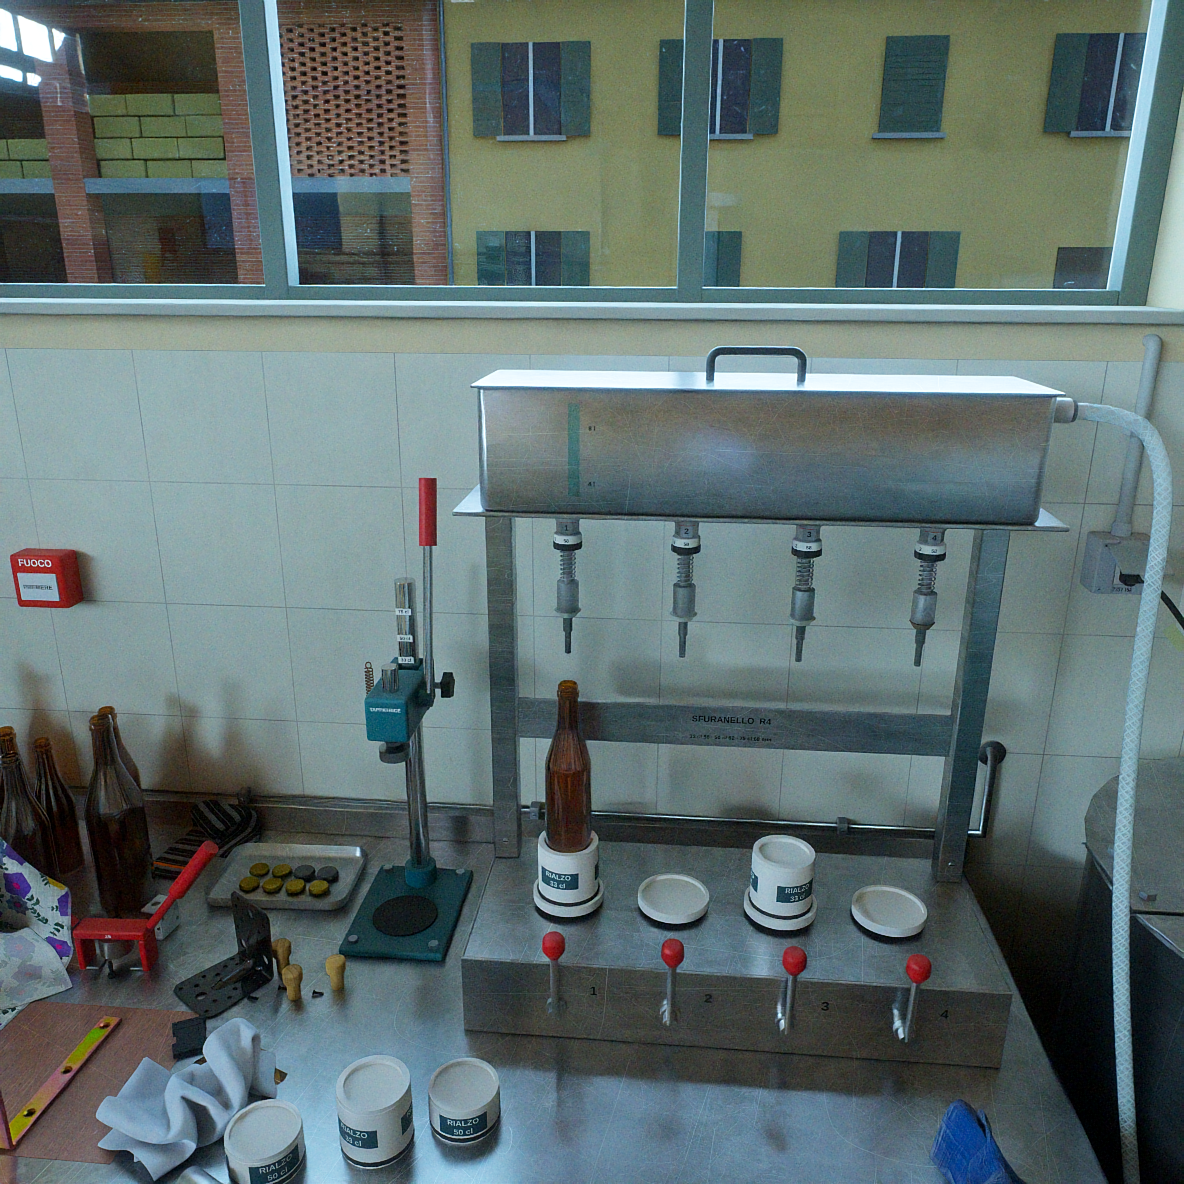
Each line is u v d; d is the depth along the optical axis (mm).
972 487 1039
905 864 1419
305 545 1555
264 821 1697
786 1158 1079
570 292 1541
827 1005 1195
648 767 1620
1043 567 1459
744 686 1561
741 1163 1073
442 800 1675
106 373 1498
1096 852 1238
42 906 1338
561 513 1090
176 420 1511
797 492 1057
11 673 1675
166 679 1651
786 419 1035
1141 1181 1162
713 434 1046
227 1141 1044
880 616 1505
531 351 1430
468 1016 1250
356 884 1555
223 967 1368
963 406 1014
